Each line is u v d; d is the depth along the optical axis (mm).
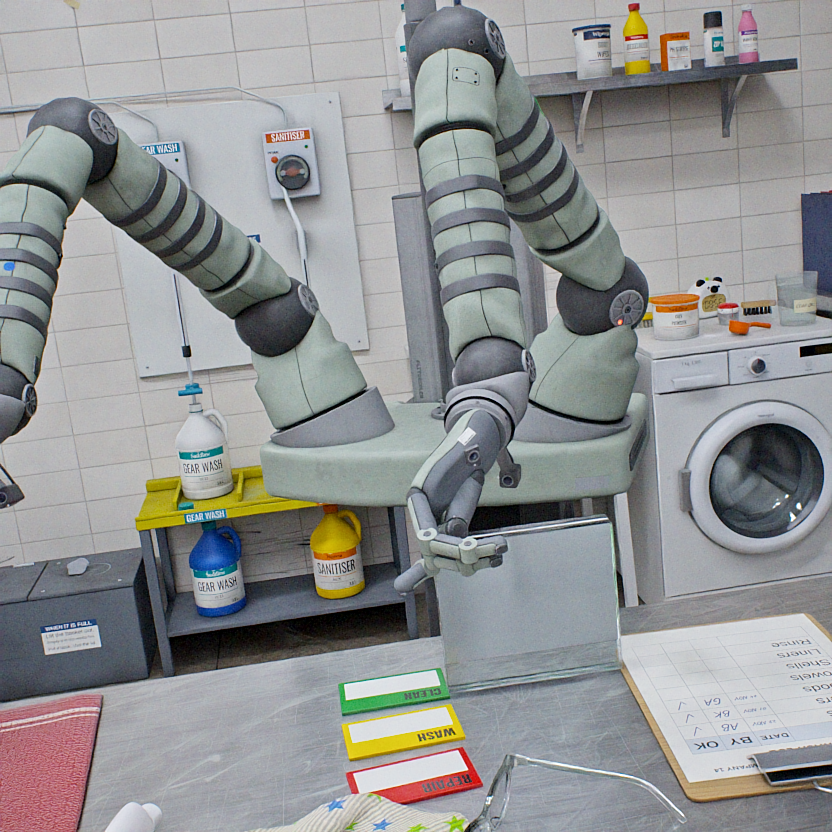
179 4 3188
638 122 3441
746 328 3079
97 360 3373
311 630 3479
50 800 975
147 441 3449
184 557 3543
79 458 3429
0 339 1078
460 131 1086
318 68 3277
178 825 934
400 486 1460
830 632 1157
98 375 3383
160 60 3215
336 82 3293
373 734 1040
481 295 1050
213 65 3236
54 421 3395
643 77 3152
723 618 1217
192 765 1027
